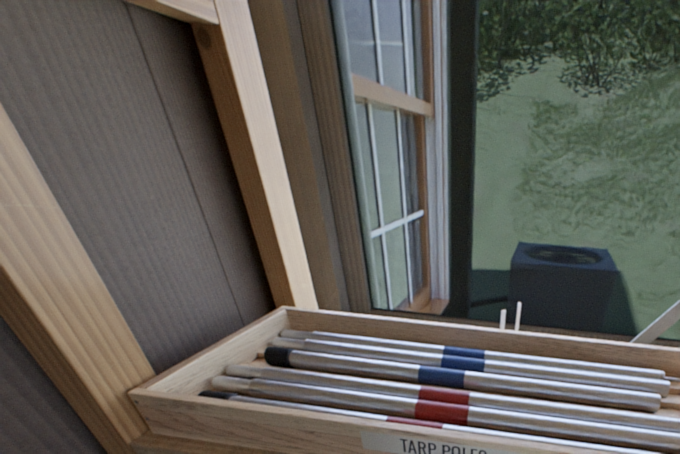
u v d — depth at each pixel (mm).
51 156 337
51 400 361
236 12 433
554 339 520
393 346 527
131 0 353
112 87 375
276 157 527
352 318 550
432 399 427
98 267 385
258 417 353
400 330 550
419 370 466
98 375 345
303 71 519
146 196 421
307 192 594
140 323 434
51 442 366
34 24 315
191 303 494
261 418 353
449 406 403
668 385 467
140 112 403
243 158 494
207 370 437
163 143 431
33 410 349
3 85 303
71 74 343
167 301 462
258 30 485
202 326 515
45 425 360
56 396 365
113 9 368
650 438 379
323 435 354
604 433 384
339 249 673
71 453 384
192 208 477
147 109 410
